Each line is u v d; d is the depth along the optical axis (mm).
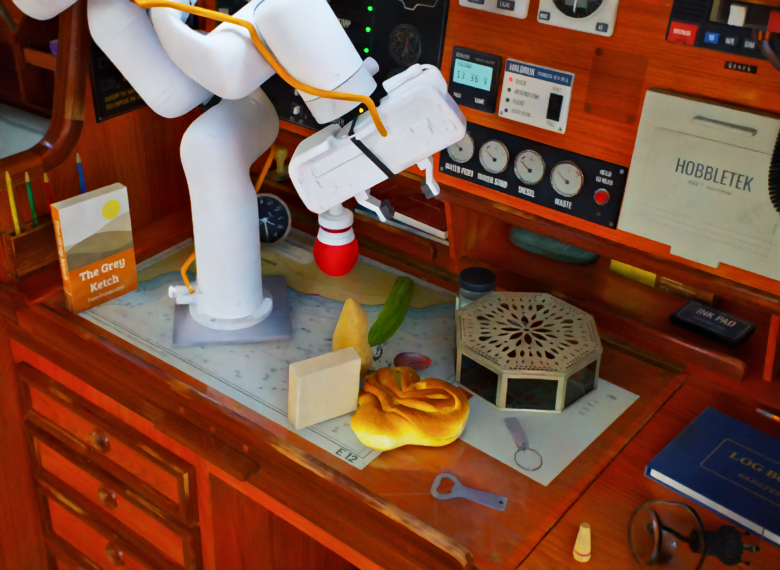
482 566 1123
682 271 1323
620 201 1359
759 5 976
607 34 1302
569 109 1374
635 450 1290
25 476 1789
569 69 1359
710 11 1213
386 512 1159
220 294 1487
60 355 1572
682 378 1421
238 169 1387
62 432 1623
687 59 1259
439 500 1209
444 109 1065
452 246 1689
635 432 1322
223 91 1092
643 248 1360
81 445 1597
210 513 1457
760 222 1223
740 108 1216
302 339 1497
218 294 1487
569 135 1384
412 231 1783
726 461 1251
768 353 1391
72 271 1517
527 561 1130
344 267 1629
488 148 1467
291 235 1776
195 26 1759
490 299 1467
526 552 1142
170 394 1368
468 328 1401
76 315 1554
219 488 1449
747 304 1282
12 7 2549
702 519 1190
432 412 1286
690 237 1284
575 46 1346
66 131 1610
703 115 1234
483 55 1426
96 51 1616
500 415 1346
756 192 1217
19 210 1601
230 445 1319
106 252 1547
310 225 1807
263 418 1339
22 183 1590
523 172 1440
